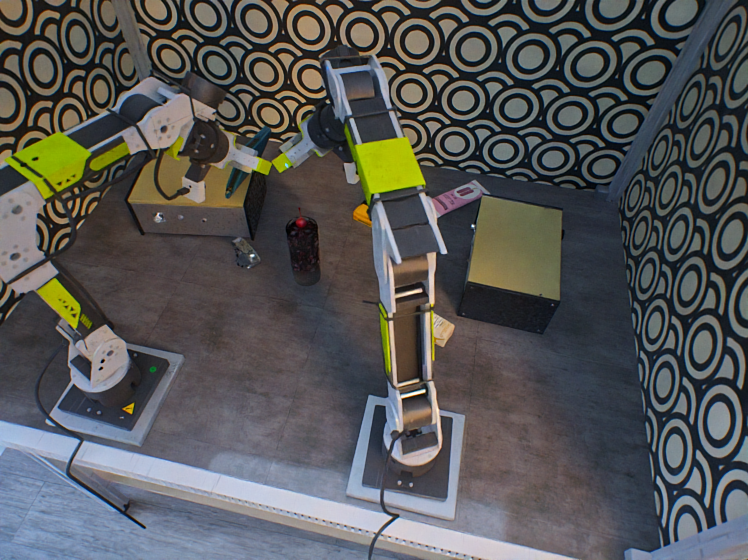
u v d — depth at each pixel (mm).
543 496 851
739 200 772
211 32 1207
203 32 1212
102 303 1071
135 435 883
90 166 633
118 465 869
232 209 1118
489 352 1019
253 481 856
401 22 1093
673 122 1058
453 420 913
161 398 927
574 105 1153
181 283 1108
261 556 1509
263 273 1131
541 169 1305
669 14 971
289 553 1515
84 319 751
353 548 1527
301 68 1230
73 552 1504
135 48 1253
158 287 1100
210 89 733
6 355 990
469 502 842
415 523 823
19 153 619
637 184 1191
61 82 1070
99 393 856
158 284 1105
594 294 1116
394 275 618
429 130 1287
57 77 1057
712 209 843
